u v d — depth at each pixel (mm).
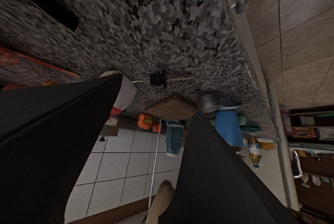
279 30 685
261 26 674
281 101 1636
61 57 129
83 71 155
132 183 546
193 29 77
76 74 164
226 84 141
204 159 58
